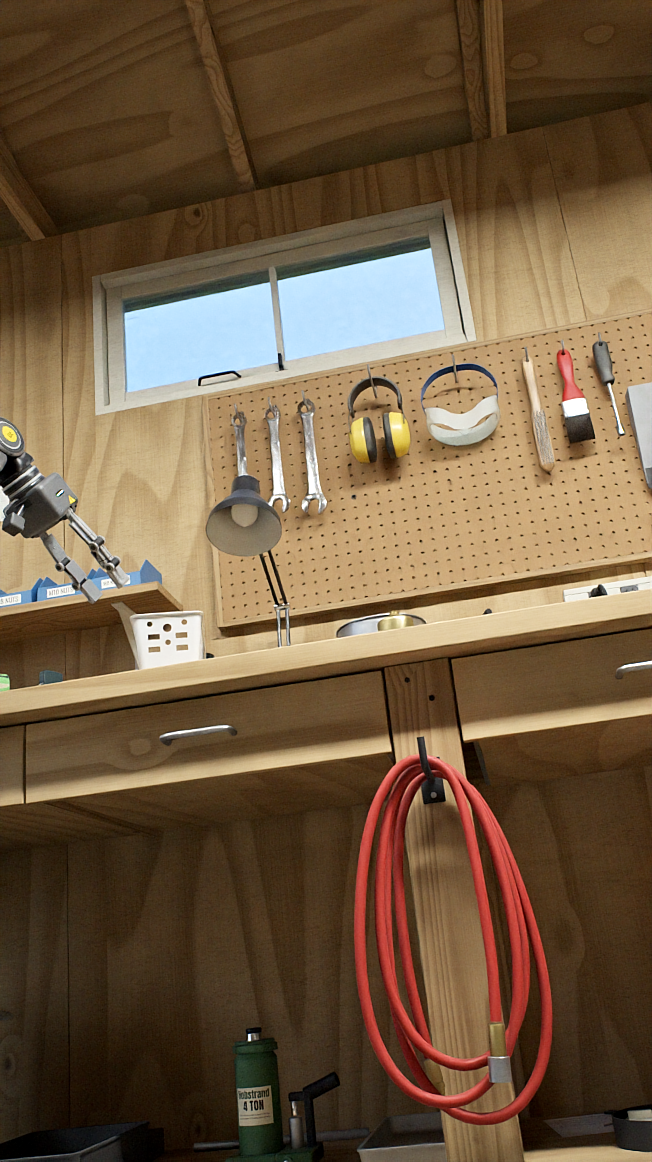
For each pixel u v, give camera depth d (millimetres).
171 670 1406
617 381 2124
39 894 2013
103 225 2568
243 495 1789
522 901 1245
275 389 2277
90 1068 1882
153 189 2639
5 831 1715
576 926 1807
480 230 2346
